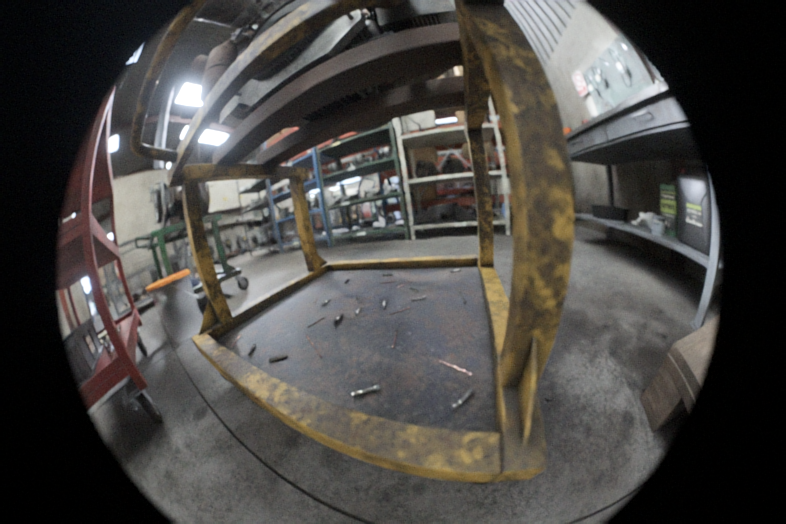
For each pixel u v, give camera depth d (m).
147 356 0.396
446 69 0.310
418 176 1.926
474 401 0.179
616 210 0.707
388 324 0.369
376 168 2.139
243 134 0.282
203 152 6.060
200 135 0.162
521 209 0.115
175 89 1.709
